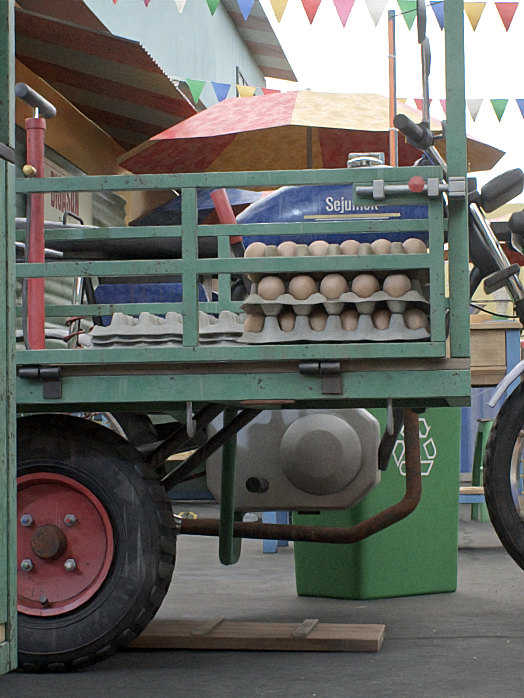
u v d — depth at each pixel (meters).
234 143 11.097
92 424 2.815
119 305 3.462
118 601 2.763
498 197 3.716
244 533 3.655
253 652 3.047
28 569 2.822
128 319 3.201
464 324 2.607
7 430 1.436
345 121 9.458
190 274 2.635
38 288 3.311
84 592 2.795
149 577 2.766
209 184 2.638
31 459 2.796
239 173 2.633
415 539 4.135
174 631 3.135
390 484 4.081
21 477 2.799
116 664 2.903
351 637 3.054
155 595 2.769
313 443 3.694
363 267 2.606
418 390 2.610
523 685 2.593
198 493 8.620
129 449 2.800
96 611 2.771
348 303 2.794
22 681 2.706
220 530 3.553
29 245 3.264
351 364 2.625
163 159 10.864
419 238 3.733
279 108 9.640
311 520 4.135
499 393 3.746
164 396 2.653
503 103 14.529
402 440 4.107
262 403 2.636
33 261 3.313
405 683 2.630
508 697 2.473
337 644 3.037
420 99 14.559
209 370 2.650
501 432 3.749
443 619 3.576
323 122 9.408
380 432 4.061
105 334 3.131
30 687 2.637
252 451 3.745
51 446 2.788
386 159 11.215
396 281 2.683
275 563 5.326
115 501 2.777
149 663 2.911
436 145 10.834
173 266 2.639
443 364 2.610
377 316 2.710
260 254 2.733
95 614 2.770
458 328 2.608
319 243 2.729
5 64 1.458
